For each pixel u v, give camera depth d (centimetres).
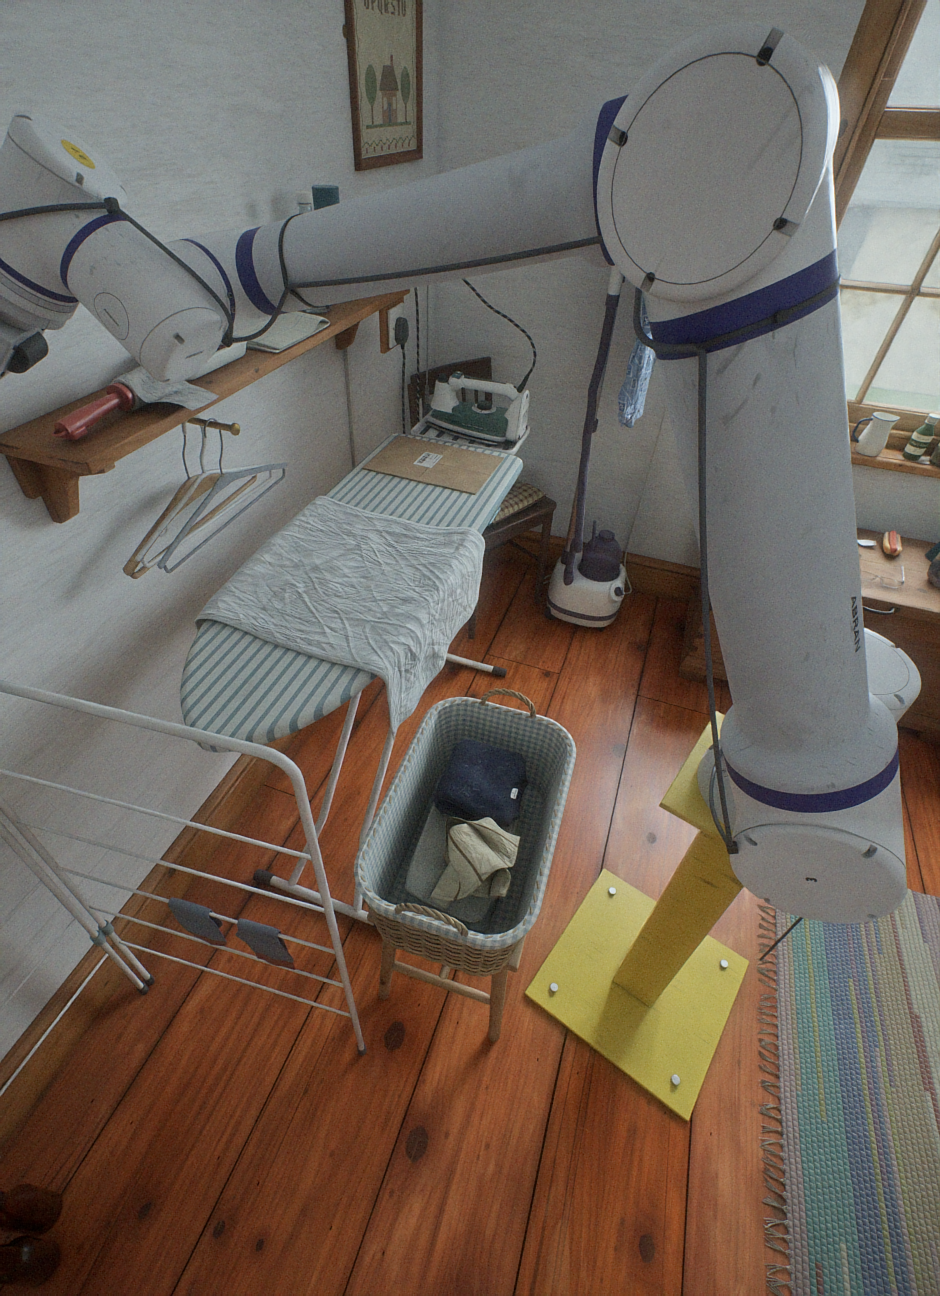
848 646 51.2
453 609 124.3
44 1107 127.5
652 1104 131.4
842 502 45.3
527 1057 136.8
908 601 181.1
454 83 177.8
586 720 209.6
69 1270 111.1
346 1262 112.7
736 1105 131.9
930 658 189.0
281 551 123.6
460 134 184.7
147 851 144.5
